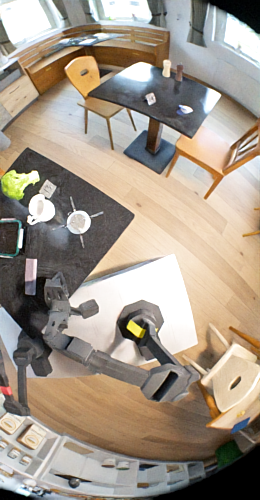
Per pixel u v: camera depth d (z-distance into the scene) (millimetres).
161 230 1302
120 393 1137
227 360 634
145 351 593
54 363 711
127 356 652
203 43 606
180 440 757
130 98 702
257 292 1009
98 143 1530
